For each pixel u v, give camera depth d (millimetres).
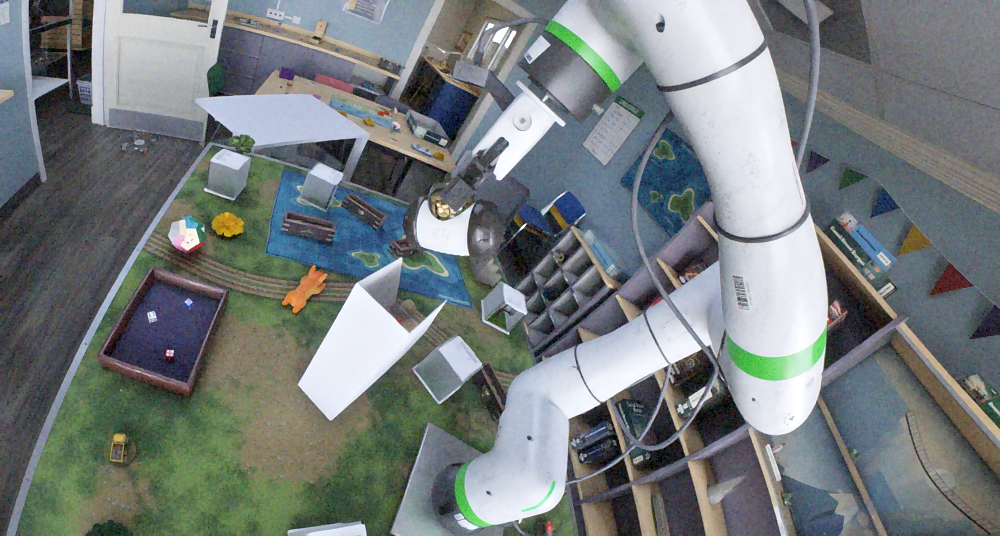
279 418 652
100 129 2546
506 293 1000
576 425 1990
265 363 716
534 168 3271
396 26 3194
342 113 2151
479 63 337
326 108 1819
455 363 746
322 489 590
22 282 1503
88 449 494
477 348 955
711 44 103
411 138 2363
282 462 600
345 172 1928
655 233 1816
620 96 2120
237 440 599
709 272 333
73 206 1932
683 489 1229
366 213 1127
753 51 85
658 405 464
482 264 1133
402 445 695
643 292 1747
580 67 244
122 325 625
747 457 913
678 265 1539
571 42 236
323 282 916
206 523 493
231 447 587
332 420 684
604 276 1871
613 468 1756
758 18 570
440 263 1152
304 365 743
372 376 547
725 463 1031
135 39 2054
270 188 1109
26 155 1697
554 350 2273
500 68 3413
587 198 2505
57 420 500
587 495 1656
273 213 1023
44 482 432
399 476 650
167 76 2333
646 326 417
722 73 108
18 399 1183
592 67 237
